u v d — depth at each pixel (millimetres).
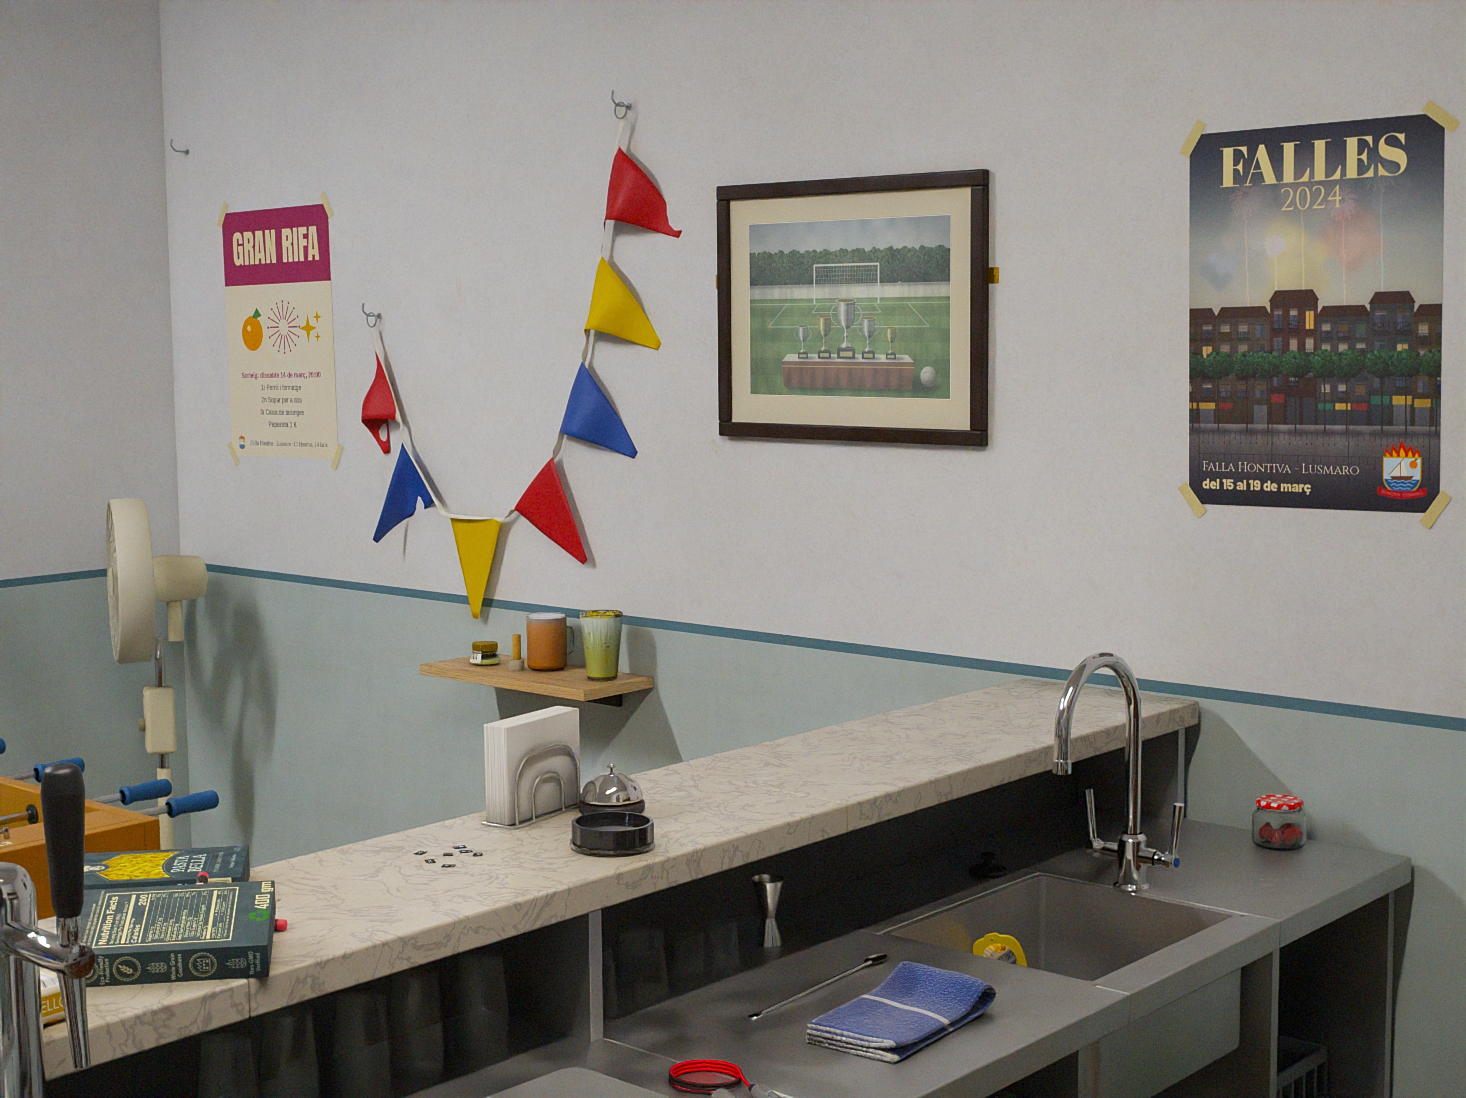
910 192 3662
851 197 3750
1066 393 3499
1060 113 3458
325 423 4843
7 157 4860
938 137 3625
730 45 3922
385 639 4768
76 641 5081
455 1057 2320
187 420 5216
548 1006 2407
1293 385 3223
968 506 3653
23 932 1648
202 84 5047
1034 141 3496
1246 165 3242
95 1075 2093
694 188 4015
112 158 5068
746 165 3922
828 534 3870
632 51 4091
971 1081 2268
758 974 2605
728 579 4047
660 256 4090
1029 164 3507
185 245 5154
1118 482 3447
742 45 3902
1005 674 3632
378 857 2417
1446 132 3030
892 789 2744
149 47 5125
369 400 4660
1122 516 3448
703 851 2459
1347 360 3161
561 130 4242
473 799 4613
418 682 4703
